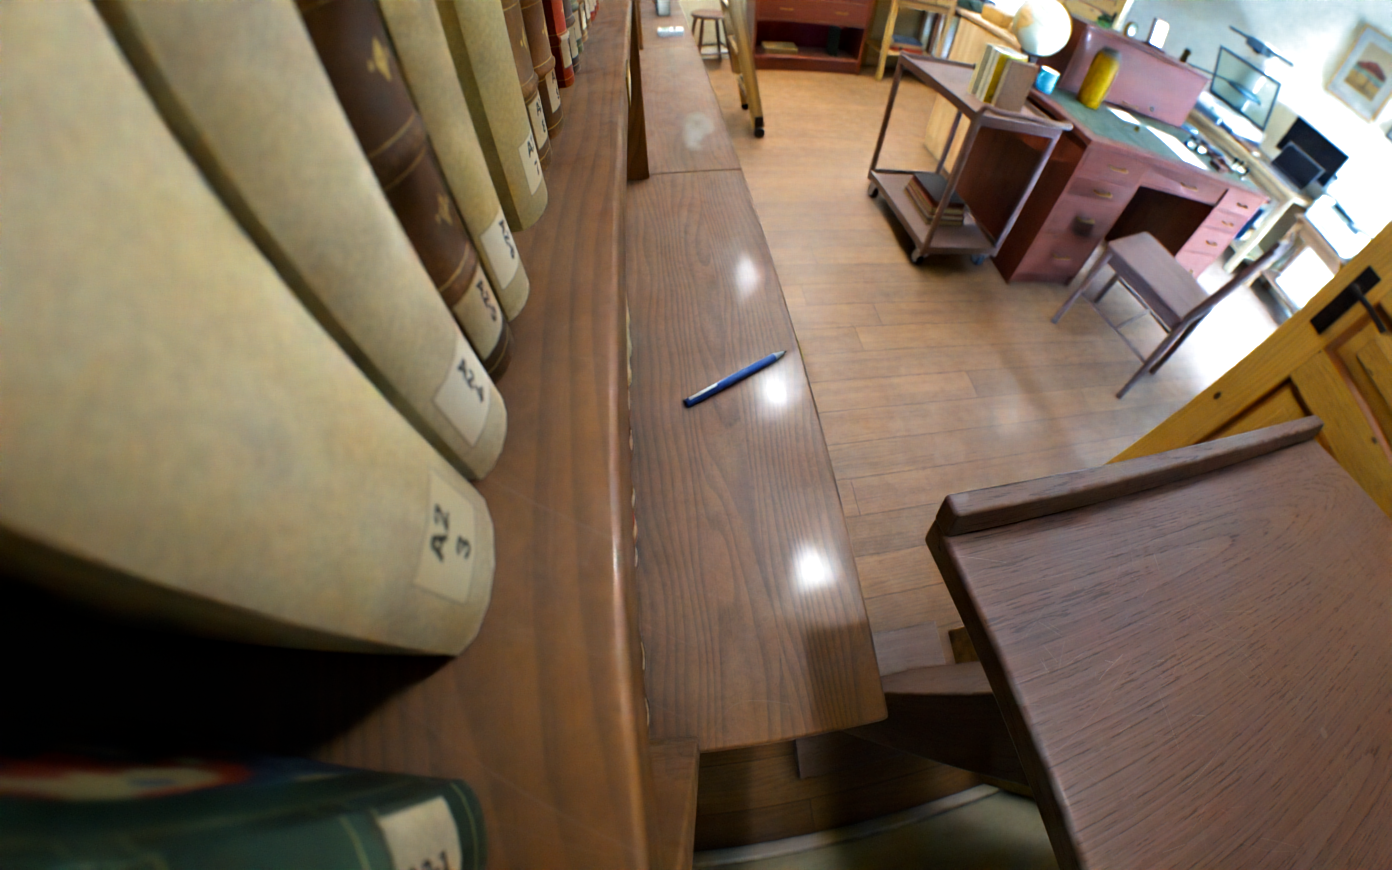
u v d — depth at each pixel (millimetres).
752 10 2718
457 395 94
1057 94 1400
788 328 564
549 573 101
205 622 52
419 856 50
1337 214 1348
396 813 53
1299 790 97
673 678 368
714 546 428
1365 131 1079
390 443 67
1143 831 114
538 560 103
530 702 87
